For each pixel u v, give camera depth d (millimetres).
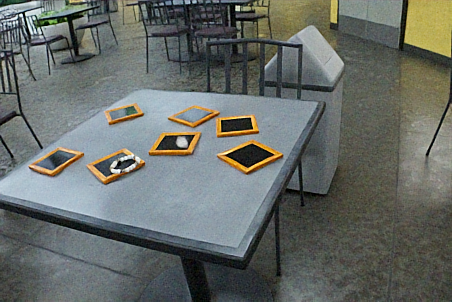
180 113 1132
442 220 1875
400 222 1867
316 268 1617
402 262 1635
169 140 981
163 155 929
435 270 1588
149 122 1105
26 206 754
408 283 1532
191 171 863
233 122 1067
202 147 960
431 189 2110
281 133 1021
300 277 1575
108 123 1114
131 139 1012
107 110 1180
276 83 1600
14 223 1858
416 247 1713
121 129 1071
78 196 783
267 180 828
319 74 1675
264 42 1534
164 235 679
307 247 1727
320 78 1685
